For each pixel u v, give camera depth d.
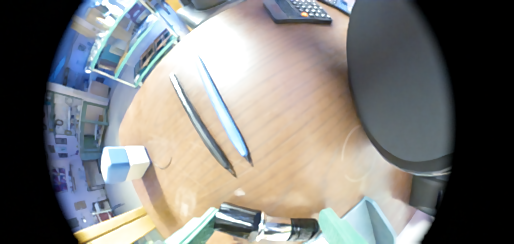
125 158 0.084
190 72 0.129
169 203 0.116
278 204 0.096
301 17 0.104
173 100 0.129
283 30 0.115
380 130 0.052
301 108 0.103
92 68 0.315
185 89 0.127
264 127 0.107
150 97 0.140
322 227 0.066
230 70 0.119
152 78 0.145
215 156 0.101
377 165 0.078
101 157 1.596
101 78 1.979
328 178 0.091
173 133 0.123
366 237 0.055
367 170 0.081
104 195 1.403
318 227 0.067
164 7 1.195
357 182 0.082
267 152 0.104
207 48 0.129
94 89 1.052
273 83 0.110
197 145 0.116
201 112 0.119
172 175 0.119
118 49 0.540
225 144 0.111
